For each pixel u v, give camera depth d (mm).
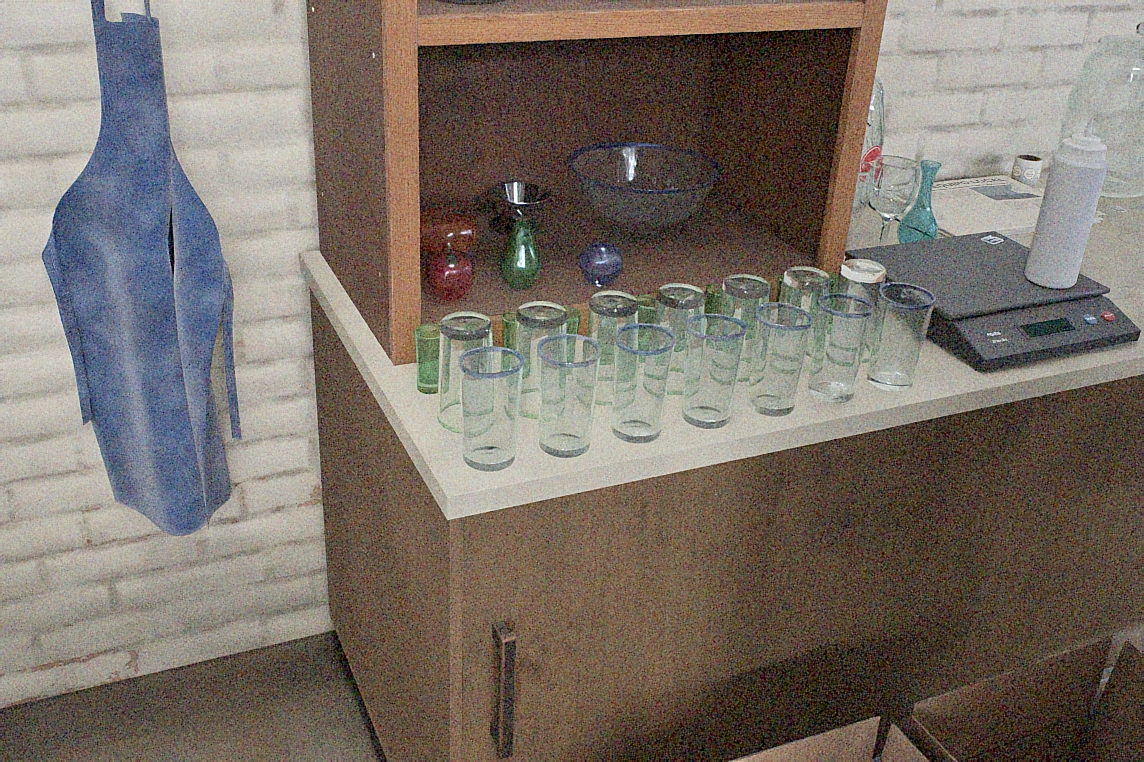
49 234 1902
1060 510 2026
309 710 2312
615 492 1544
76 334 1974
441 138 2025
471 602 1527
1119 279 2110
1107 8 2638
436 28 1471
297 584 2426
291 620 2460
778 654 1847
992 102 2614
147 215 1842
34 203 1873
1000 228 2284
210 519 2271
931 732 1709
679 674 1768
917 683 2049
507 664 1539
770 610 1789
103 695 2319
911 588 1914
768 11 1659
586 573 1590
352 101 1655
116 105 1786
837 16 1711
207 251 1868
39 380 2003
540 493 1438
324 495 2253
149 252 1863
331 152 1829
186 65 1871
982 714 1750
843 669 1938
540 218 2080
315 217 2078
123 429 2074
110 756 2180
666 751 1841
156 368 1945
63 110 1828
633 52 2102
